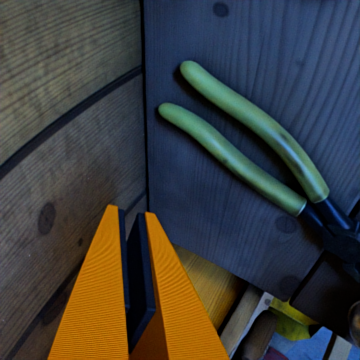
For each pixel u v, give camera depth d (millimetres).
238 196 266
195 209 312
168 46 168
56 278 281
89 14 129
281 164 212
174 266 75
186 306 69
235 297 419
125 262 72
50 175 200
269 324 423
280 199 223
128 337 80
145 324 73
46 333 314
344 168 183
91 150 220
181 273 74
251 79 164
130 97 216
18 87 132
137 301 75
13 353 280
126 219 336
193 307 69
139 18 159
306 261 284
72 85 161
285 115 175
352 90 133
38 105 152
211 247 351
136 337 77
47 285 274
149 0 138
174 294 70
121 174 277
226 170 248
